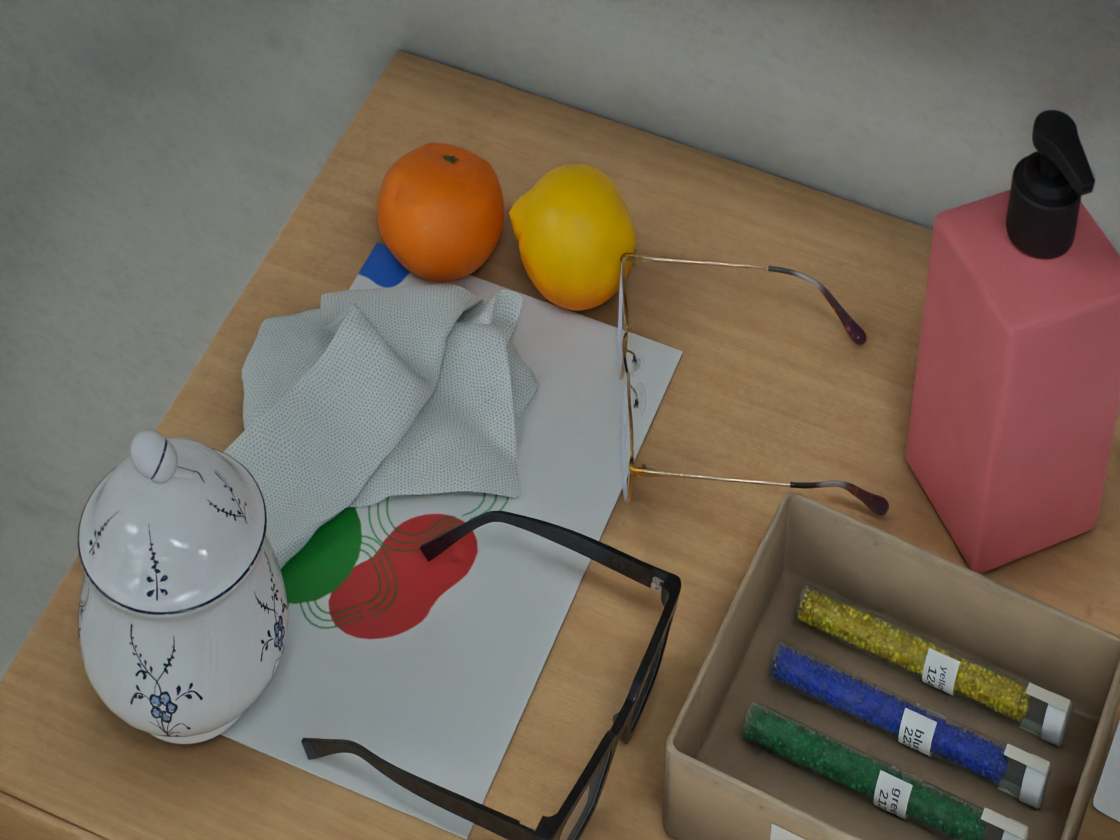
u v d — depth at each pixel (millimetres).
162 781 1008
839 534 1071
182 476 961
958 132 1228
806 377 1188
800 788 1025
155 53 1409
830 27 1221
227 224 1470
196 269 1503
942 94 1219
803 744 1020
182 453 971
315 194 1251
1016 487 1084
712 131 1288
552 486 1128
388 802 1008
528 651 1065
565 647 1069
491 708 1043
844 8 1211
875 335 1211
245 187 1446
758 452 1153
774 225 1259
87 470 1663
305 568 1086
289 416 1117
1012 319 1024
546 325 1198
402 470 1116
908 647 1057
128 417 1612
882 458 1156
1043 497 1098
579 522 1115
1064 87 1188
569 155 1284
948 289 1067
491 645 1065
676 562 1105
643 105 1296
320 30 1351
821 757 1018
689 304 1216
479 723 1037
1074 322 1036
